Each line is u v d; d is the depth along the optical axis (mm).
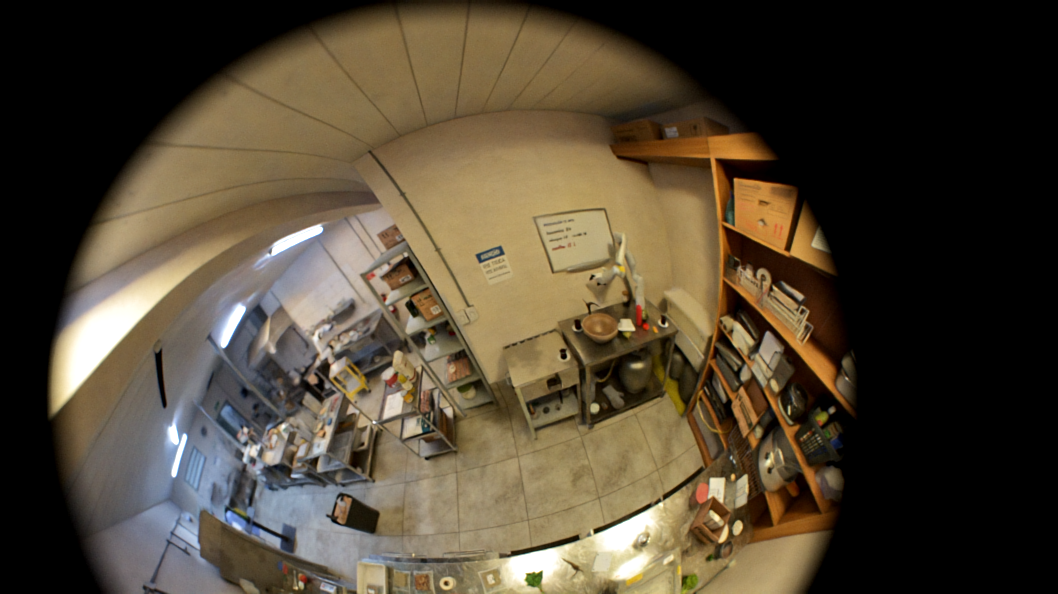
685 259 877
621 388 1934
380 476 2880
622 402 1824
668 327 1177
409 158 849
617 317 1506
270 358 4575
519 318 1886
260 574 1110
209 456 3406
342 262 3320
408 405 2109
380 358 4324
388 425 3427
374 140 579
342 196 1342
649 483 1398
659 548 638
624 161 501
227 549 897
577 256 1409
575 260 1438
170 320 230
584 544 956
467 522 2046
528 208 1171
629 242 1189
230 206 256
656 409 1731
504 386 2465
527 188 1039
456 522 2091
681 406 1537
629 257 1105
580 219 1155
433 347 2349
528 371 1758
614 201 924
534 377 1697
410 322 2162
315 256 3112
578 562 900
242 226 419
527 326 1943
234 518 2732
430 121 525
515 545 1708
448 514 2182
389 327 4426
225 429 4407
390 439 3224
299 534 2792
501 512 1972
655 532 727
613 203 944
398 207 1169
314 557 2391
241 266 1049
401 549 2103
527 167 889
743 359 400
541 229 1283
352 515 2124
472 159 878
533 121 472
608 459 1774
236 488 3761
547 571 953
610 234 1185
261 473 3303
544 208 1151
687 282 1042
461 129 638
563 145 622
